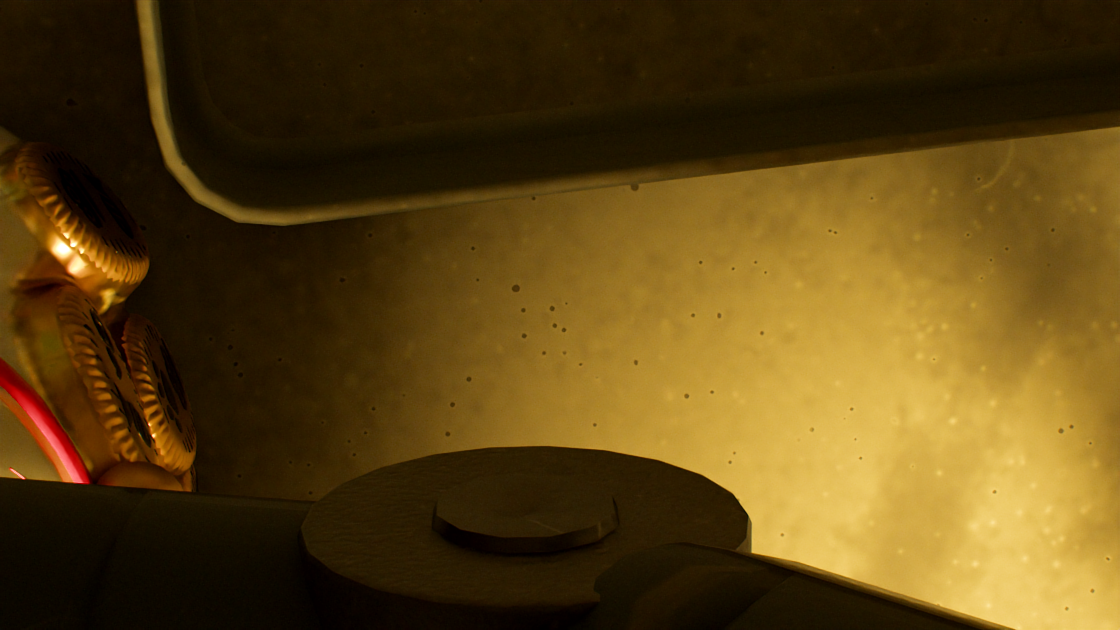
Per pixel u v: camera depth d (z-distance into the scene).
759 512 0.339
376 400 0.333
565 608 0.098
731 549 0.103
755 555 0.102
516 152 0.317
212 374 0.330
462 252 0.331
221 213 0.296
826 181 0.333
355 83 0.324
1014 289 0.338
